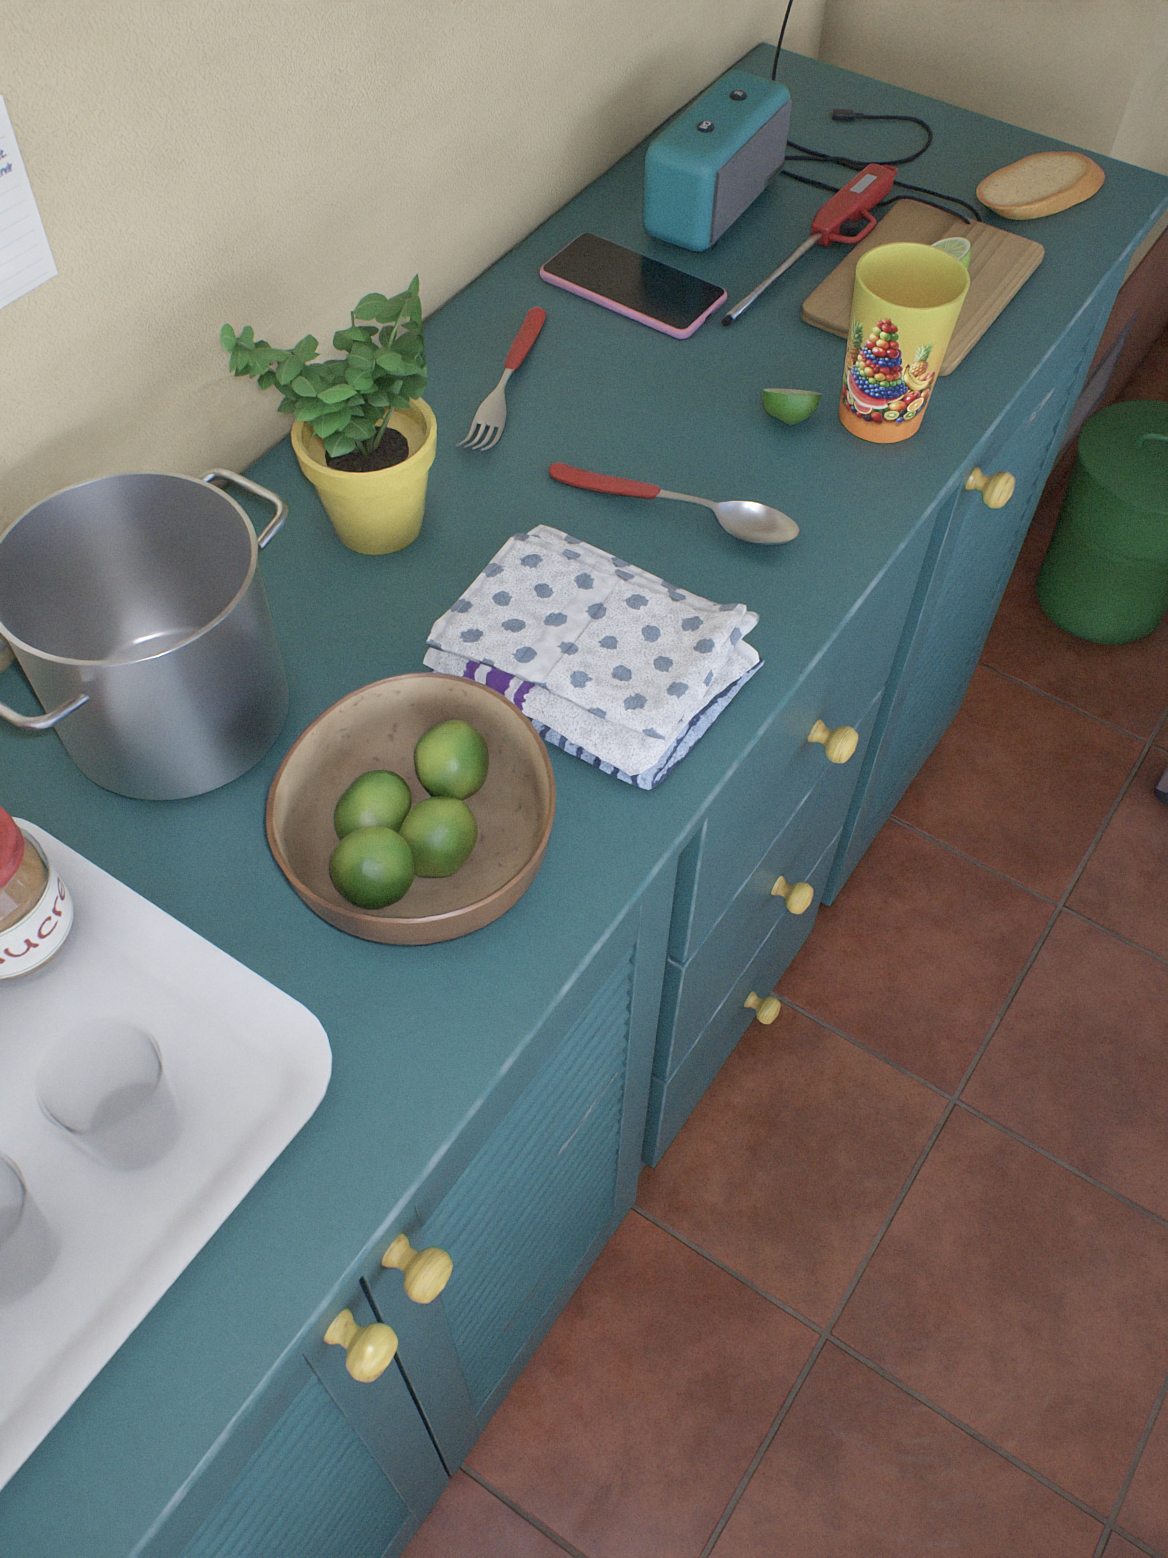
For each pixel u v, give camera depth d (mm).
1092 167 1240
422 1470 1152
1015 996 1735
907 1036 1702
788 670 919
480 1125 793
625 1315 1507
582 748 865
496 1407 1327
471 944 797
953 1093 1660
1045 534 2216
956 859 1854
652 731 829
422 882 816
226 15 818
